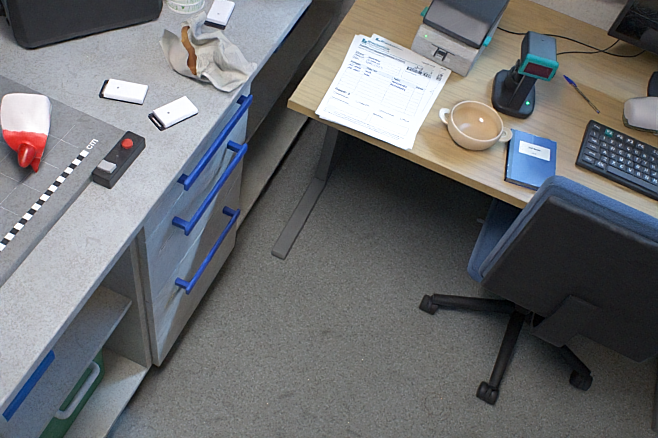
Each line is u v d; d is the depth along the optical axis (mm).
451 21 1511
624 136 1499
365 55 1548
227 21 1318
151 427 1720
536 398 1934
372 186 2297
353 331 1967
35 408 1225
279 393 1824
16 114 964
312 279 2047
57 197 1006
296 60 1904
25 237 959
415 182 2337
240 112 1280
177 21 1303
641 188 1425
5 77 1127
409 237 2196
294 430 1772
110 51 1227
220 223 1667
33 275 948
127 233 1011
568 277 1371
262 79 1838
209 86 1215
